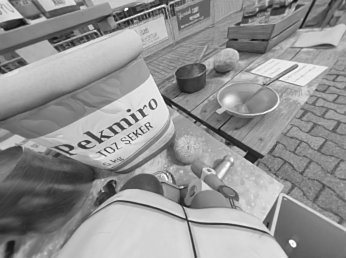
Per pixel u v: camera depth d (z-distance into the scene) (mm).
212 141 278
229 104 375
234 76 481
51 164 223
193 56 2844
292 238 471
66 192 225
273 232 494
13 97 97
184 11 3495
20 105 102
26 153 195
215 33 3770
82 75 110
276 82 390
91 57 109
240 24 632
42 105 115
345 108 1023
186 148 243
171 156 278
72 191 235
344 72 1304
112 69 126
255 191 194
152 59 3540
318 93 1200
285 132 1012
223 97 405
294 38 572
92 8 235
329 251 430
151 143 239
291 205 535
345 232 449
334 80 1267
